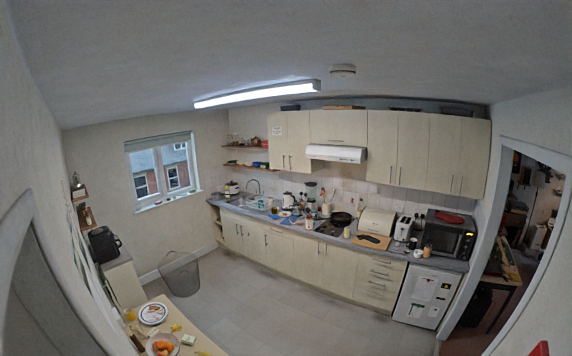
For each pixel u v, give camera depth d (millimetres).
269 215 2842
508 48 266
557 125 342
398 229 2024
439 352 1416
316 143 2418
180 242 3189
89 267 1010
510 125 873
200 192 3407
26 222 158
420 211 2145
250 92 1419
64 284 256
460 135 1505
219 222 3580
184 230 3234
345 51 603
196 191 3355
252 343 1912
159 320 1304
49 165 532
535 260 1979
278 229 2712
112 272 1690
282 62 759
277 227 2714
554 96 330
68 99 602
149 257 2763
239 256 3508
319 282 2528
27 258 187
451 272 1534
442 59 522
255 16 354
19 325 154
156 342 1043
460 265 1489
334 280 2385
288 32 454
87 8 162
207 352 1097
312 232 2387
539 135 503
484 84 688
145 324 1263
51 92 427
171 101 1584
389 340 1765
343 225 2483
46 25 134
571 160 258
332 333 1995
